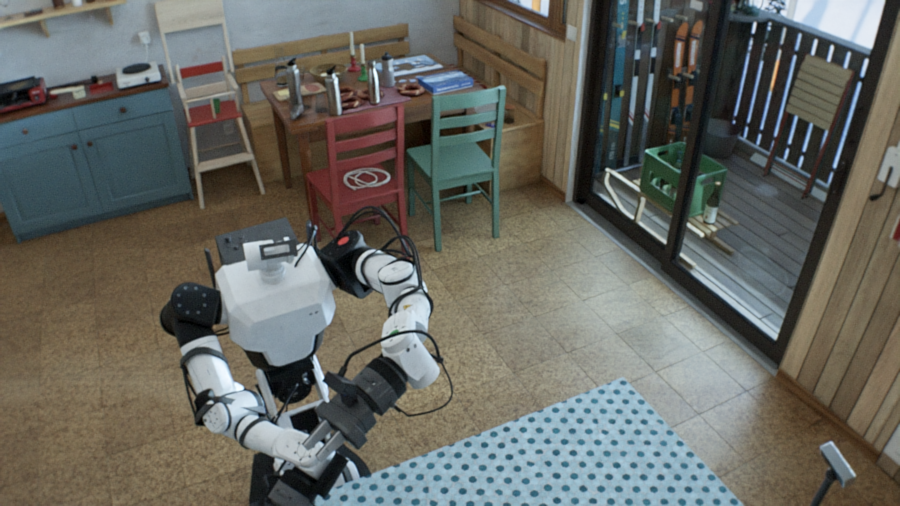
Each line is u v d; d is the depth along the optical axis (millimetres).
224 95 4121
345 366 1166
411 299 1411
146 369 3112
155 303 3528
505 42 4395
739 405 2882
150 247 3977
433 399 2955
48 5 3735
